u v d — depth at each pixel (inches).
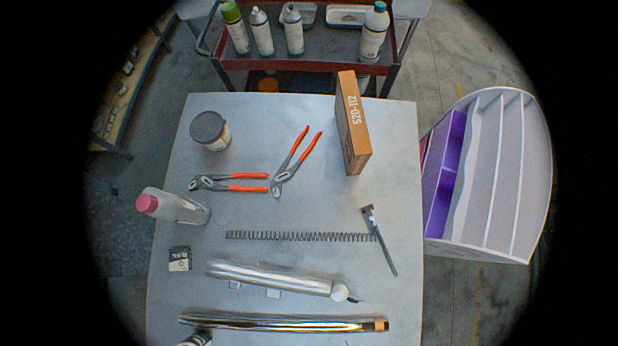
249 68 30.91
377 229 21.88
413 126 25.87
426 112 64.37
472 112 35.75
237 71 68.34
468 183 34.08
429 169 43.19
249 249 22.64
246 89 43.80
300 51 30.74
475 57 70.30
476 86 67.04
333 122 26.02
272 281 20.08
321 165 24.76
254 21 25.26
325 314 21.13
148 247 48.22
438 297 52.18
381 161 24.83
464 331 49.90
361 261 22.31
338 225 23.18
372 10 23.55
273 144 25.39
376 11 23.10
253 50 31.63
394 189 24.06
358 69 30.00
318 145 25.33
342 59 31.03
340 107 21.97
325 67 30.12
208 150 25.29
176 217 17.74
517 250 25.50
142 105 66.13
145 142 62.77
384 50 31.49
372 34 25.49
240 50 30.62
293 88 43.93
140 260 44.84
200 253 22.54
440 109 64.66
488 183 29.66
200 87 67.12
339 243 22.75
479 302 51.54
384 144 25.32
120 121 54.78
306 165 24.77
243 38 28.81
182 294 21.51
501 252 25.43
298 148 25.26
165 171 60.42
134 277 53.31
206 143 22.19
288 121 26.08
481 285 52.57
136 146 62.51
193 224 21.09
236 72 68.25
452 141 48.07
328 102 26.67
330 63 29.29
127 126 64.36
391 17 32.08
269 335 20.64
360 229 23.07
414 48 70.54
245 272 20.34
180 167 24.82
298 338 20.58
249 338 20.56
